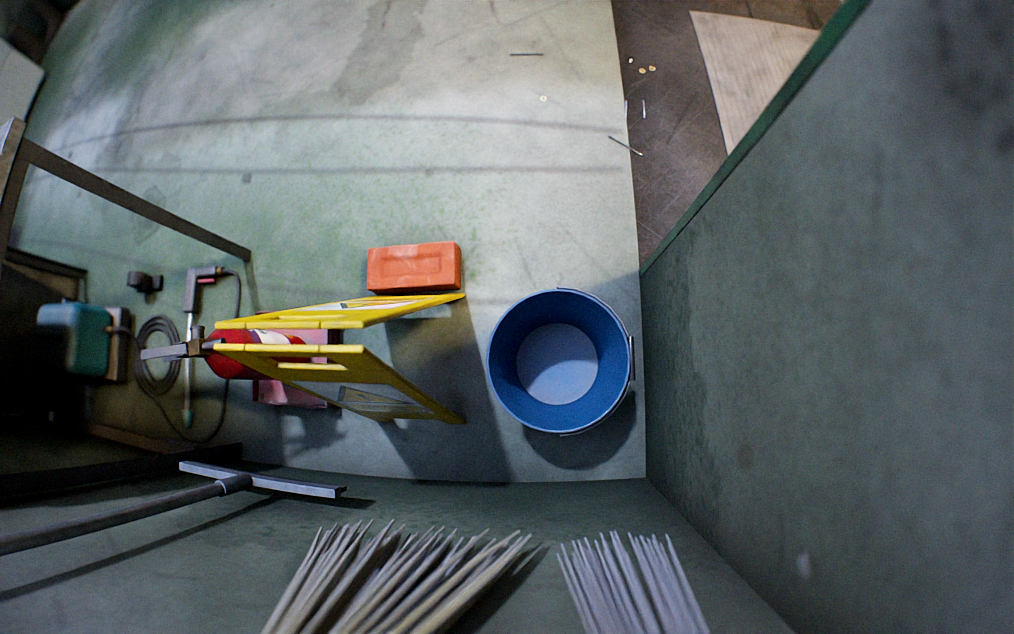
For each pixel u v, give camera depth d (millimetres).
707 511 517
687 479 614
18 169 303
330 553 356
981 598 107
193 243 1012
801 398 313
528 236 1004
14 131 276
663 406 775
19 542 161
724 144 1047
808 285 305
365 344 963
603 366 903
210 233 833
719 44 1104
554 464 919
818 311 291
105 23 1260
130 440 764
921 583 151
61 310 729
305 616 227
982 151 128
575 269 991
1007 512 108
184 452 704
